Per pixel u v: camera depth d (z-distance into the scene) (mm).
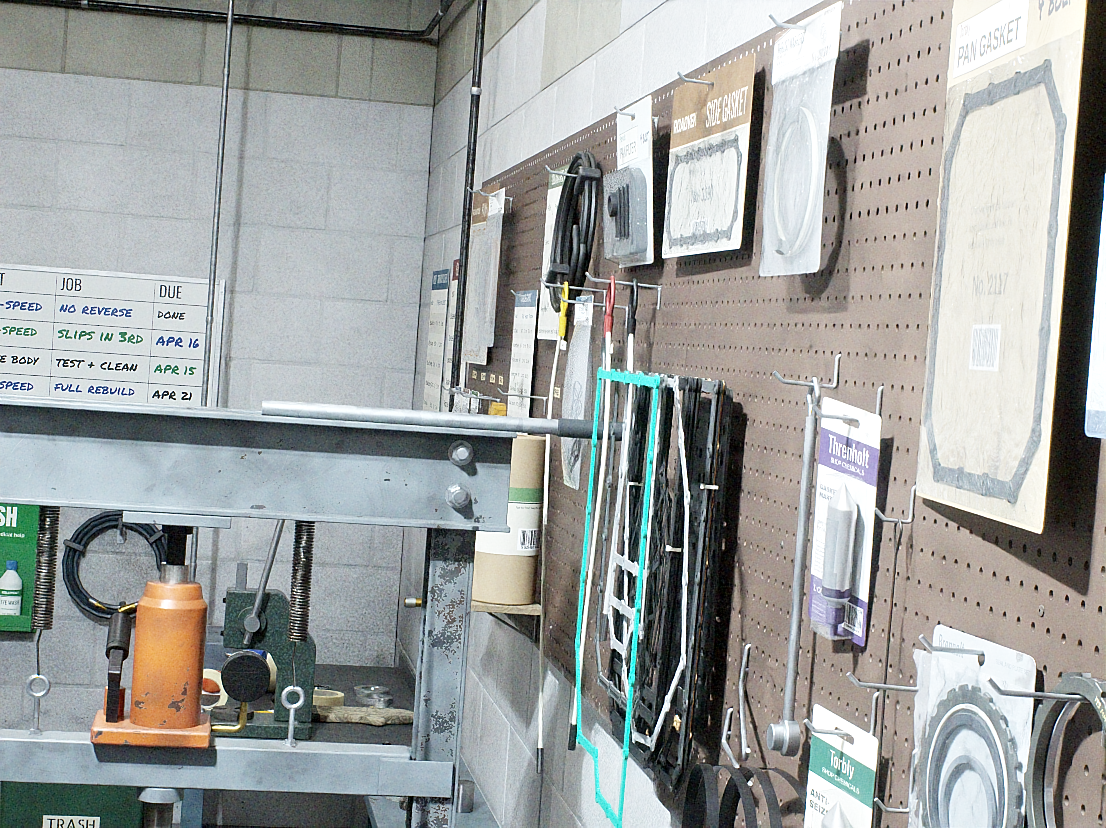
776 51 1997
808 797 1726
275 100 6074
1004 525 1433
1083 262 1330
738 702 2107
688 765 2302
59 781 2672
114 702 2688
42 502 2599
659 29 2891
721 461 2182
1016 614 1401
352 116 6113
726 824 1946
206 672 5011
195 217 6055
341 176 6117
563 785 3253
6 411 2625
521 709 3716
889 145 1741
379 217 6140
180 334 6049
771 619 2006
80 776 2676
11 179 5964
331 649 6180
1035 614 1369
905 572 1630
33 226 5981
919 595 1594
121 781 2685
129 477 2653
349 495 2700
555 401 3379
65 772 2672
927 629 1571
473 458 2724
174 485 2663
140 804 5851
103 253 6017
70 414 2638
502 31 4642
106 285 6008
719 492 2173
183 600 2679
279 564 6146
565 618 3149
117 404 2728
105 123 5999
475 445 2723
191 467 2665
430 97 6148
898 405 1674
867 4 1829
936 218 1613
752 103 2216
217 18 5988
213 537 6108
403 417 2682
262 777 2714
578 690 2377
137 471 2655
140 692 2681
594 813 2977
